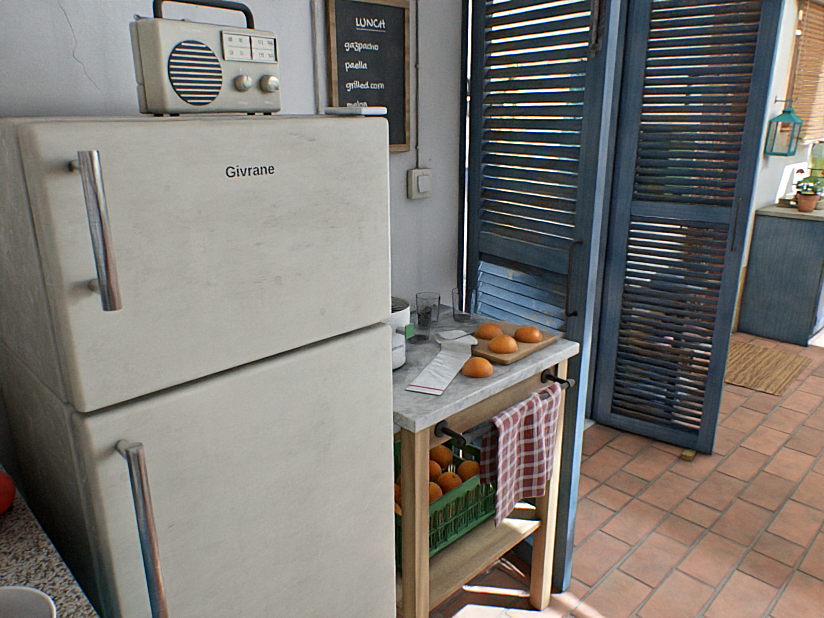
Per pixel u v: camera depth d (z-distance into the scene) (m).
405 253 1.872
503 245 1.903
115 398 0.824
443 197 1.936
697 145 2.459
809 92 4.097
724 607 1.903
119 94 1.225
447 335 1.690
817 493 2.460
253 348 0.958
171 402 0.881
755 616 1.868
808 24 3.858
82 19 1.154
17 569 0.781
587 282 1.654
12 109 1.108
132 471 0.802
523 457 1.479
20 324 0.932
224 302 0.906
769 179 4.069
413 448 1.305
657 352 2.753
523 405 1.439
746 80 2.314
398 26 1.657
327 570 1.177
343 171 1.006
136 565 0.897
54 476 0.992
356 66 1.590
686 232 2.566
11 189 0.796
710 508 2.377
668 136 2.515
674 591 1.966
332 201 1.004
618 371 3.028
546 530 1.803
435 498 1.728
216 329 0.906
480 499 1.764
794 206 4.026
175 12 1.266
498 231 1.924
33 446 1.068
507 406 1.535
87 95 1.186
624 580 2.013
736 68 2.319
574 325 1.719
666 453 2.752
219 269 0.890
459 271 2.060
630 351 2.840
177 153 0.813
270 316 0.967
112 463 0.840
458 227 2.013
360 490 1.194
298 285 0.992
